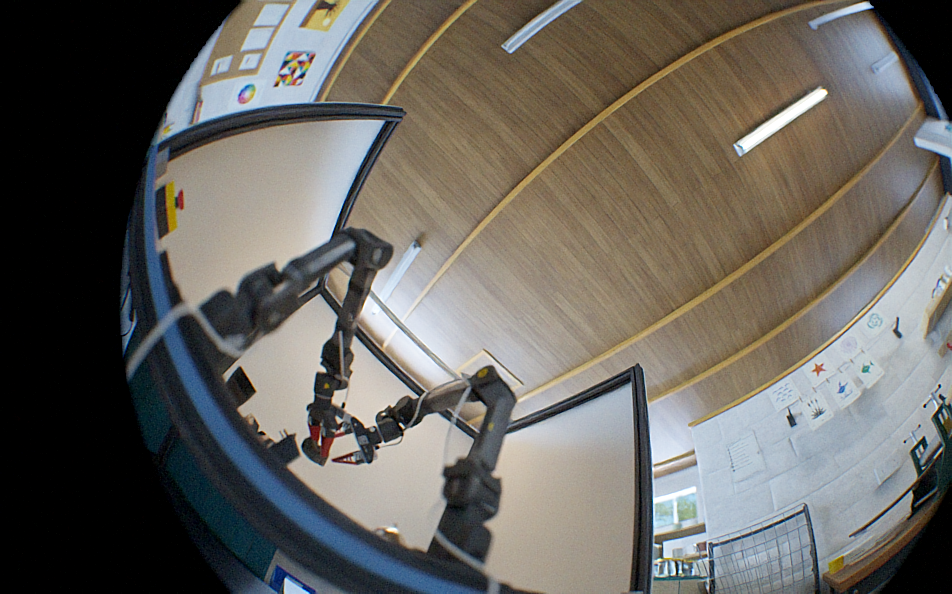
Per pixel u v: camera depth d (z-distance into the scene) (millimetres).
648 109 1467
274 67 712
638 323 2303
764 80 1092
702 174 1613
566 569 528
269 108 227
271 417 653
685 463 3342
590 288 2220
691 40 1099
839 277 1641
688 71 1247
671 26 1071
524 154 1776
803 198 1456
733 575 612
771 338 2120
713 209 1717
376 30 1201
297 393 828
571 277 2201
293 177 490
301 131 390
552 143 1707
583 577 478
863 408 668
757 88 1151
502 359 2789
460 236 2181
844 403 737
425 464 1180
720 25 946
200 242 224
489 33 1289
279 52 615
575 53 1332
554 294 2304
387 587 130
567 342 2531
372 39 1256
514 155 1789
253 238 463
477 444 417
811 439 861
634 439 763
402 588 141
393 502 912
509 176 1874
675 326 2253
